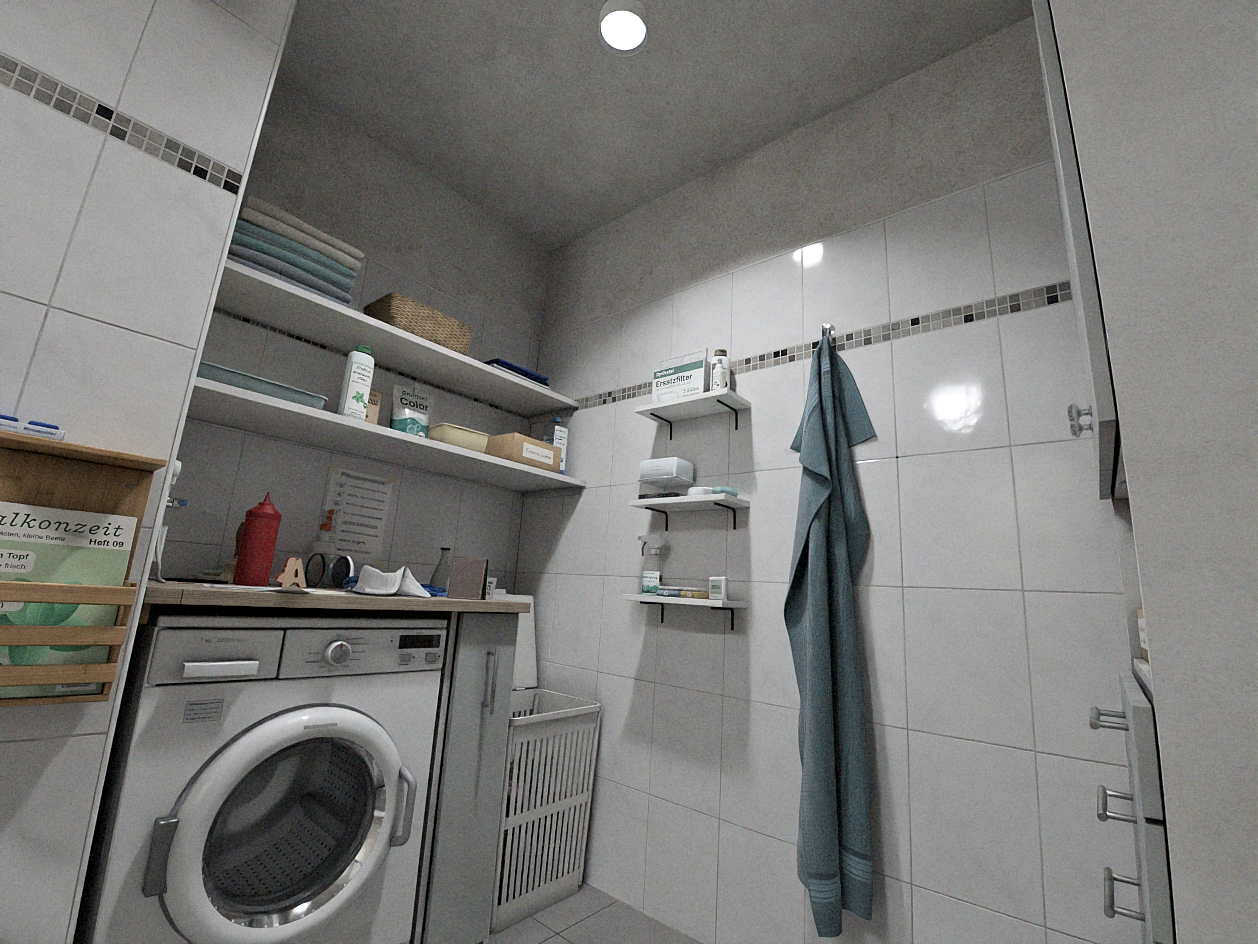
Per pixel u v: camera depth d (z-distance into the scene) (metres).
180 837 0.935
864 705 1.373
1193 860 0.534
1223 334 0.602
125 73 0.960
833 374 1.591
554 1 1.513
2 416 0.751
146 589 0.938
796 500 1.603
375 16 1.578
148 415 0.950
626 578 1.950
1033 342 1.297
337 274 1.621
